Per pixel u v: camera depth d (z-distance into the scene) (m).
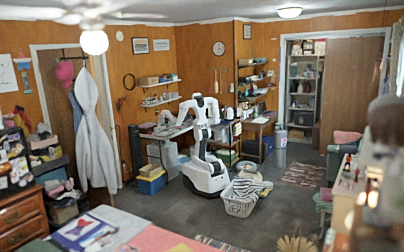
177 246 2.131
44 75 3.107
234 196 3.608
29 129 3.004
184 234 3.196
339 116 4.840
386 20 4.163
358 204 1.514
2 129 2.489
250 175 4.121
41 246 2.009
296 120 5.781
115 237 2.266
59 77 2.705
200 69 4.963
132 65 4.295
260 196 3.844
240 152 5.012
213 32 4.657
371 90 4.497
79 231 2.303
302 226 3.223
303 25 4.767
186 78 5.166
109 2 1.645
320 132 5.072
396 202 0.952
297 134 5.873
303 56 5.749
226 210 3.524
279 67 5.137
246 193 3.680
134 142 4.177
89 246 2.113
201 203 3.804
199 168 3.958
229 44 4.562
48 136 3.197
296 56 5.820
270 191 4.014
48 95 3.163
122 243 2.182
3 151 2.461
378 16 4.201
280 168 4.723
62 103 3.059
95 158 2.806
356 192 2.405
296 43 5.454
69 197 2.962
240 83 4.656
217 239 3.084
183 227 3.320
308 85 5.587
